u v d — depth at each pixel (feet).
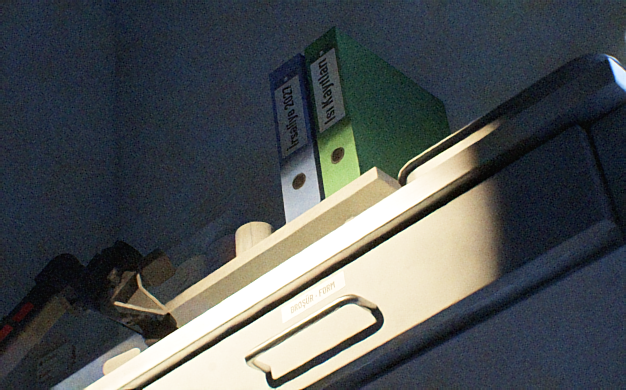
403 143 6.379
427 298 3.631
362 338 3.752
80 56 9.825
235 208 8.177
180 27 9.640
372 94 6.399
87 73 9.782
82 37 9.976
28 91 9.108
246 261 6.167
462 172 3.671
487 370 3.829
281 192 7.902
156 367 4.348
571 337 3.723
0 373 6.299
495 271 3.491
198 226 8.388
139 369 4.398
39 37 9.539
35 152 8.824
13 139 8.713
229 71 8.899
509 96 6.826
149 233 8.771
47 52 9.521
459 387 3.896
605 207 3.327
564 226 3.384
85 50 9.918
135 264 6.410
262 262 6.179
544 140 3.573
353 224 3.916
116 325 8.560
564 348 3.771
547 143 3.550
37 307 6.351
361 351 3.732
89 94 9.663
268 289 4.078
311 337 3.912
